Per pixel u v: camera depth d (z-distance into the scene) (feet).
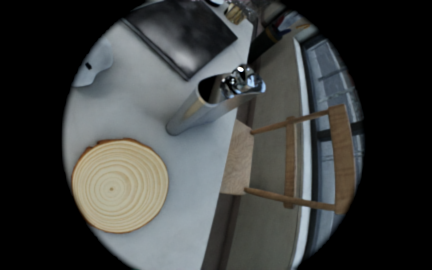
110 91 0.536
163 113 0.648
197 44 0.816
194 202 0.641
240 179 2.053
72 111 0.440
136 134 0.565
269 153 3.258
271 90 4.134
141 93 0.609
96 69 0.469
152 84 0.646
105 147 0.466
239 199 3.458
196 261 0.579
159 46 0.669
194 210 0.633
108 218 0.421
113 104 0.535
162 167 0.565
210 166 0.729
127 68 0.592
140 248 0.476
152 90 0.640
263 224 2.608
